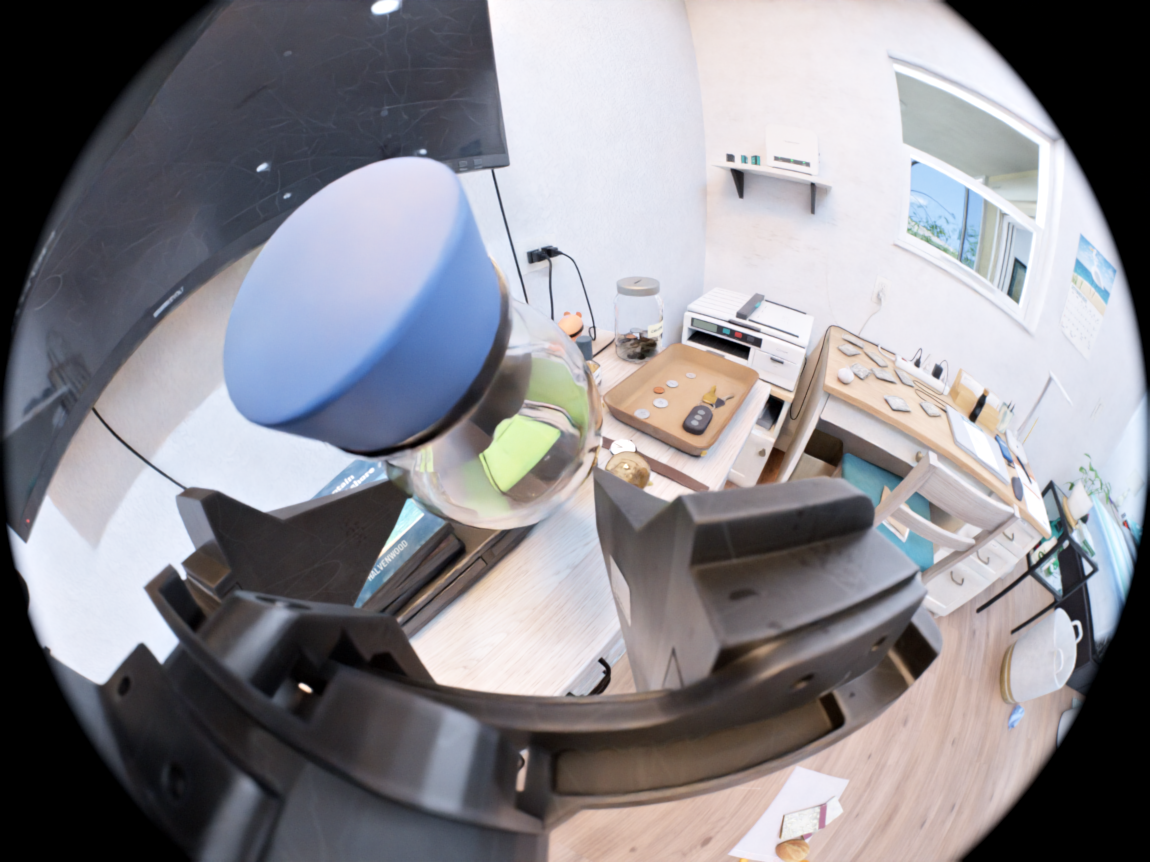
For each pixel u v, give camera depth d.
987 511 0.242
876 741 0.364
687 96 0.630
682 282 1.130
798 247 0.896
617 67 0.415
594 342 0.680
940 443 0.465
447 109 0.231
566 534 0.352
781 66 0.366
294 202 0.176
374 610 0.226
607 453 0.437
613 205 0.678
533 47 0.277
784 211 0.839
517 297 0.607
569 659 0.250
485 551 0.304
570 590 0.302
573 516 0.369
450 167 0.290
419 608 0.257
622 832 0.411
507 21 0.199
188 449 0.212
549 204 0.547
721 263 1.177
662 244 0.917
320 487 0.432
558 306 0.705
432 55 0.154
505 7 0.165
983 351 0.436
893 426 0.595
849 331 0.917
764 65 0.404
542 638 0.267
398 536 0.263
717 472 0.391
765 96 0.523
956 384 0.556
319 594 0.064
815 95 0.387
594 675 0.573
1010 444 0.340
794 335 0.846
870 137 0.367
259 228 0.160
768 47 0.318
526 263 0.575
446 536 0.274
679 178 0.824
